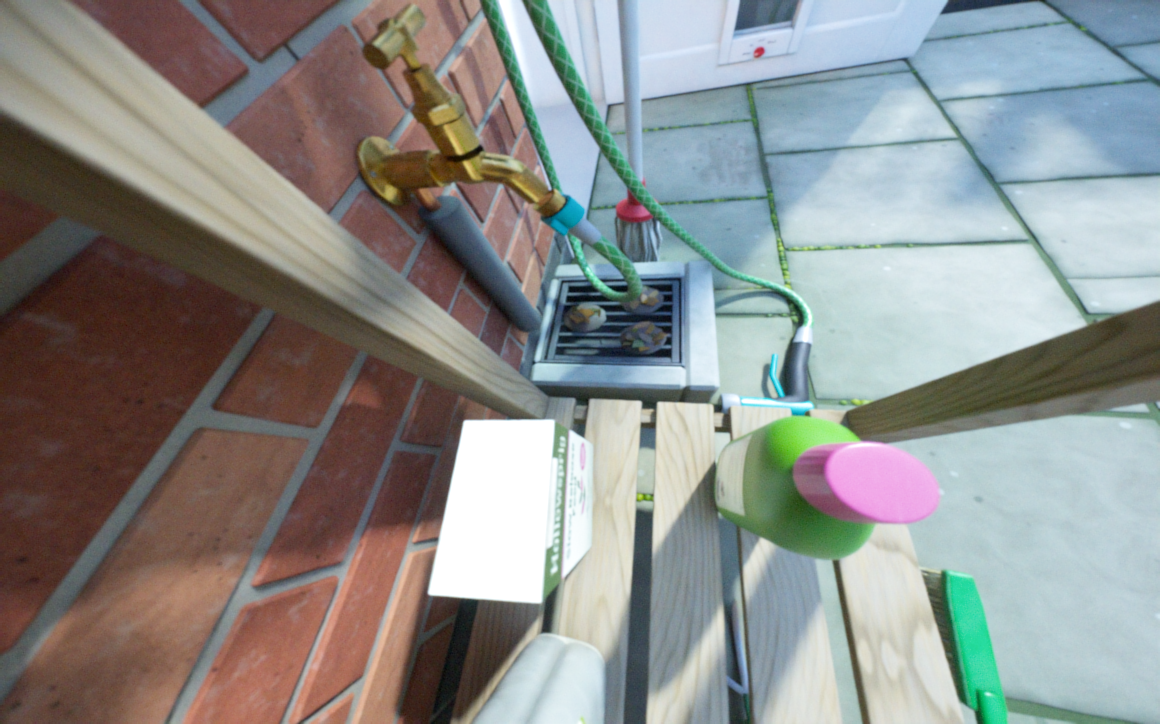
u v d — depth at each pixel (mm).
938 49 1125
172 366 159
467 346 257
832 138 981
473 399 341
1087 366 175
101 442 140
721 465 349
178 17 158
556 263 755
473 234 334
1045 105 916
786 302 736
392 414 296
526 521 218
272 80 199
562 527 253
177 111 99
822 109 1056
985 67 1038
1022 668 422
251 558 198
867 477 156
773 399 601
